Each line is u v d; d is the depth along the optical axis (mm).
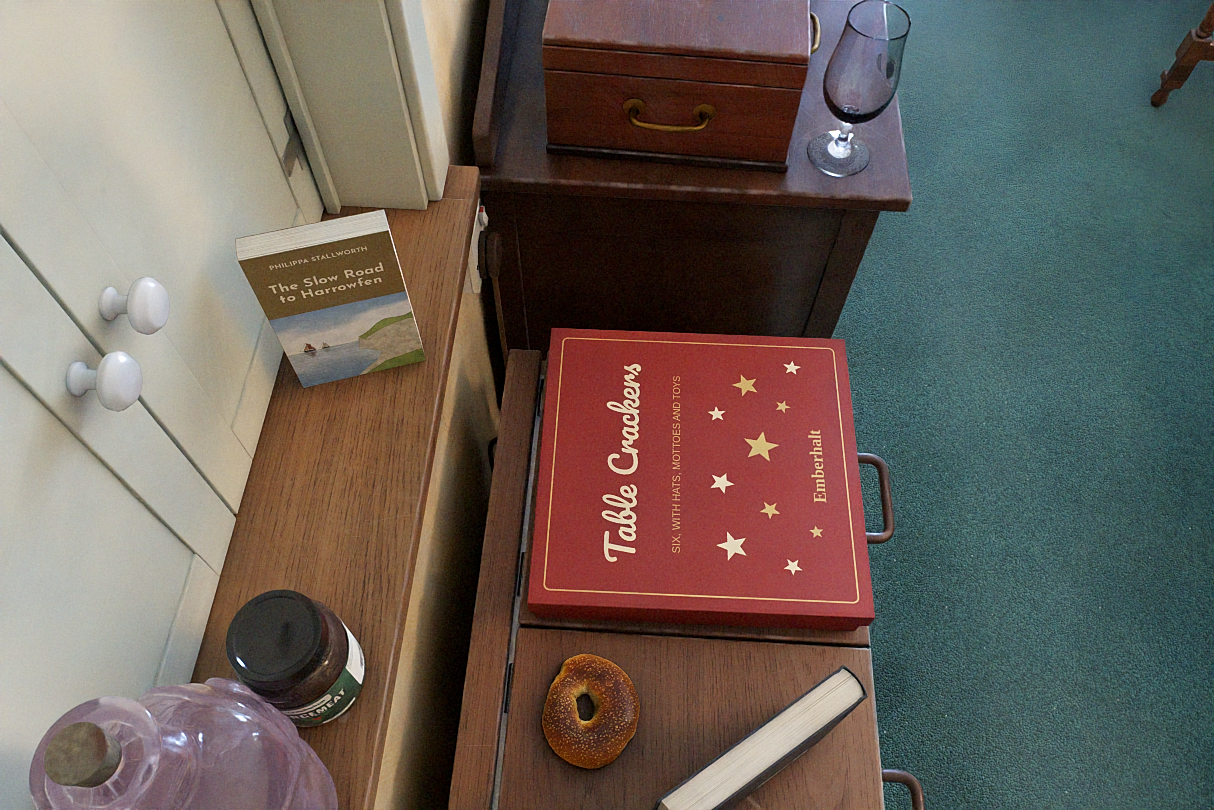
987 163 2328
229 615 717
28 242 476
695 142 1026
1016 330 2068
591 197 1096
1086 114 2422
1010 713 1645
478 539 1413
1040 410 1963
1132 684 1673
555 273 1226
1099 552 1802
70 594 535
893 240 2197
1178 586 1768
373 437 798
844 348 1076
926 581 1768
